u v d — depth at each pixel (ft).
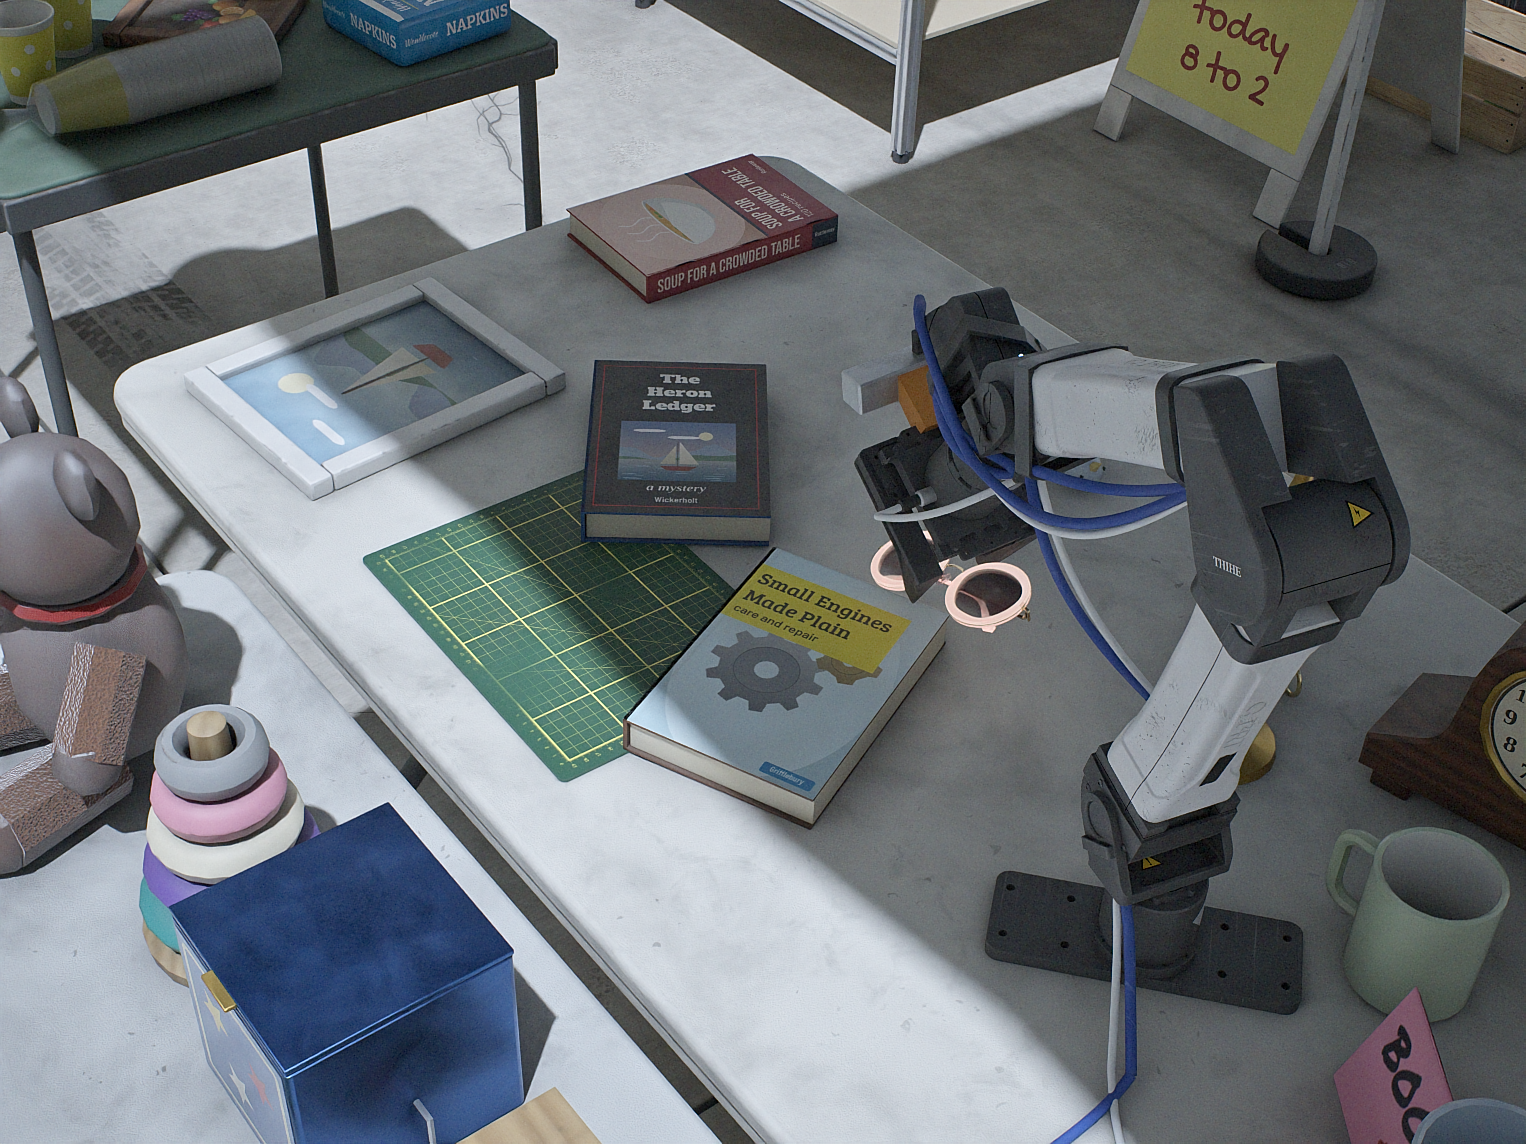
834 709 4.650
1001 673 4.918
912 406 4.545
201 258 10.991
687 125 12.372
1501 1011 4.149
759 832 4.484
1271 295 11.008
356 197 11.562
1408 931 3.968
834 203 6.713
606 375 5.688
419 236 11.238
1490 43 13.096
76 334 10.372
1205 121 11.846
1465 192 11.998
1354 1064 3.949
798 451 5.611
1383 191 11.976
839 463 5.573
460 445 5.588
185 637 4.935
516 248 6.426
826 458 5.589
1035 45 13.417
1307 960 4.241
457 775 4.603
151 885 4.018
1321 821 4.559
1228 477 3.266
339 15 7.742
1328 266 10.973
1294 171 11.436
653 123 12.380
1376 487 3.338
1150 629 5.062
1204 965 4.180
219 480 5.433
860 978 4.172
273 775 3.965
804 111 12.564
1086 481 3.813
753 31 13.459
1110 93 12.340
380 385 5.748
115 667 4.166
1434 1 11.706
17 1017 4.030
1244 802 4.599
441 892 3.718
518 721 4.724
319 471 5.378
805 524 5.355
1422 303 10.991
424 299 6.112
